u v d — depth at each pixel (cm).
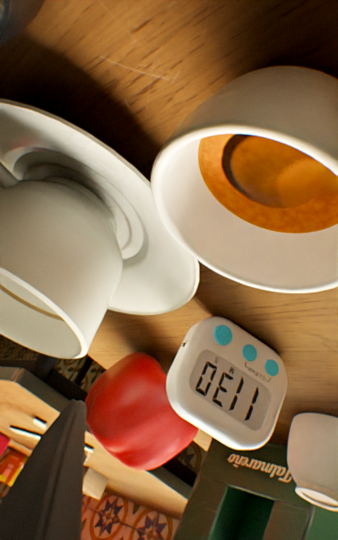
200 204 15.0
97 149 17.7
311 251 14.3
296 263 14.4
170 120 17.3
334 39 12.7
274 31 13.2
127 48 15.7
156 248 22.6
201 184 14.8
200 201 14.9
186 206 14.6
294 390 30.8
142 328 33.5
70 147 19.1
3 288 24.5
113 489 128.7
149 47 15.3
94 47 16.2
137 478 92.7
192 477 94.5
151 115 17.5
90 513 149.5
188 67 15.3
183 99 16.3
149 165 19.7
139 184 18.3
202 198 15.0
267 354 27.1
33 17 15.7
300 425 32.2
